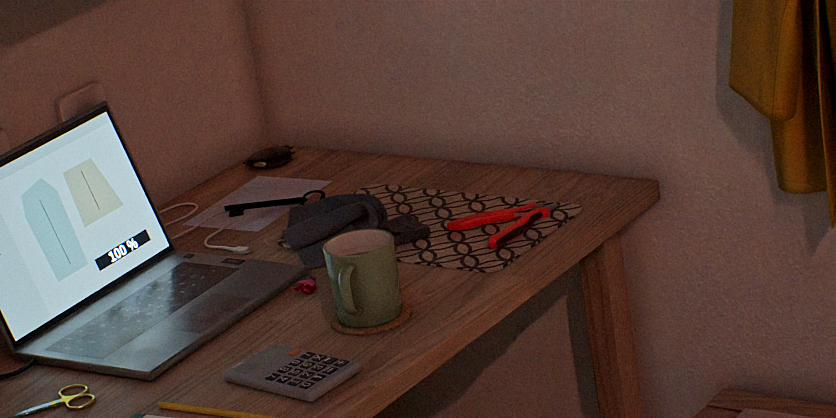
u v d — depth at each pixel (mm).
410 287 2587
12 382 2506
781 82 2506
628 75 2773
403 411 3242
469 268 2608
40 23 2798
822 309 2738
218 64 3083
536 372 3058
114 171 2738
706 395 2898
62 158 2678
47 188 2650
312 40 3063
